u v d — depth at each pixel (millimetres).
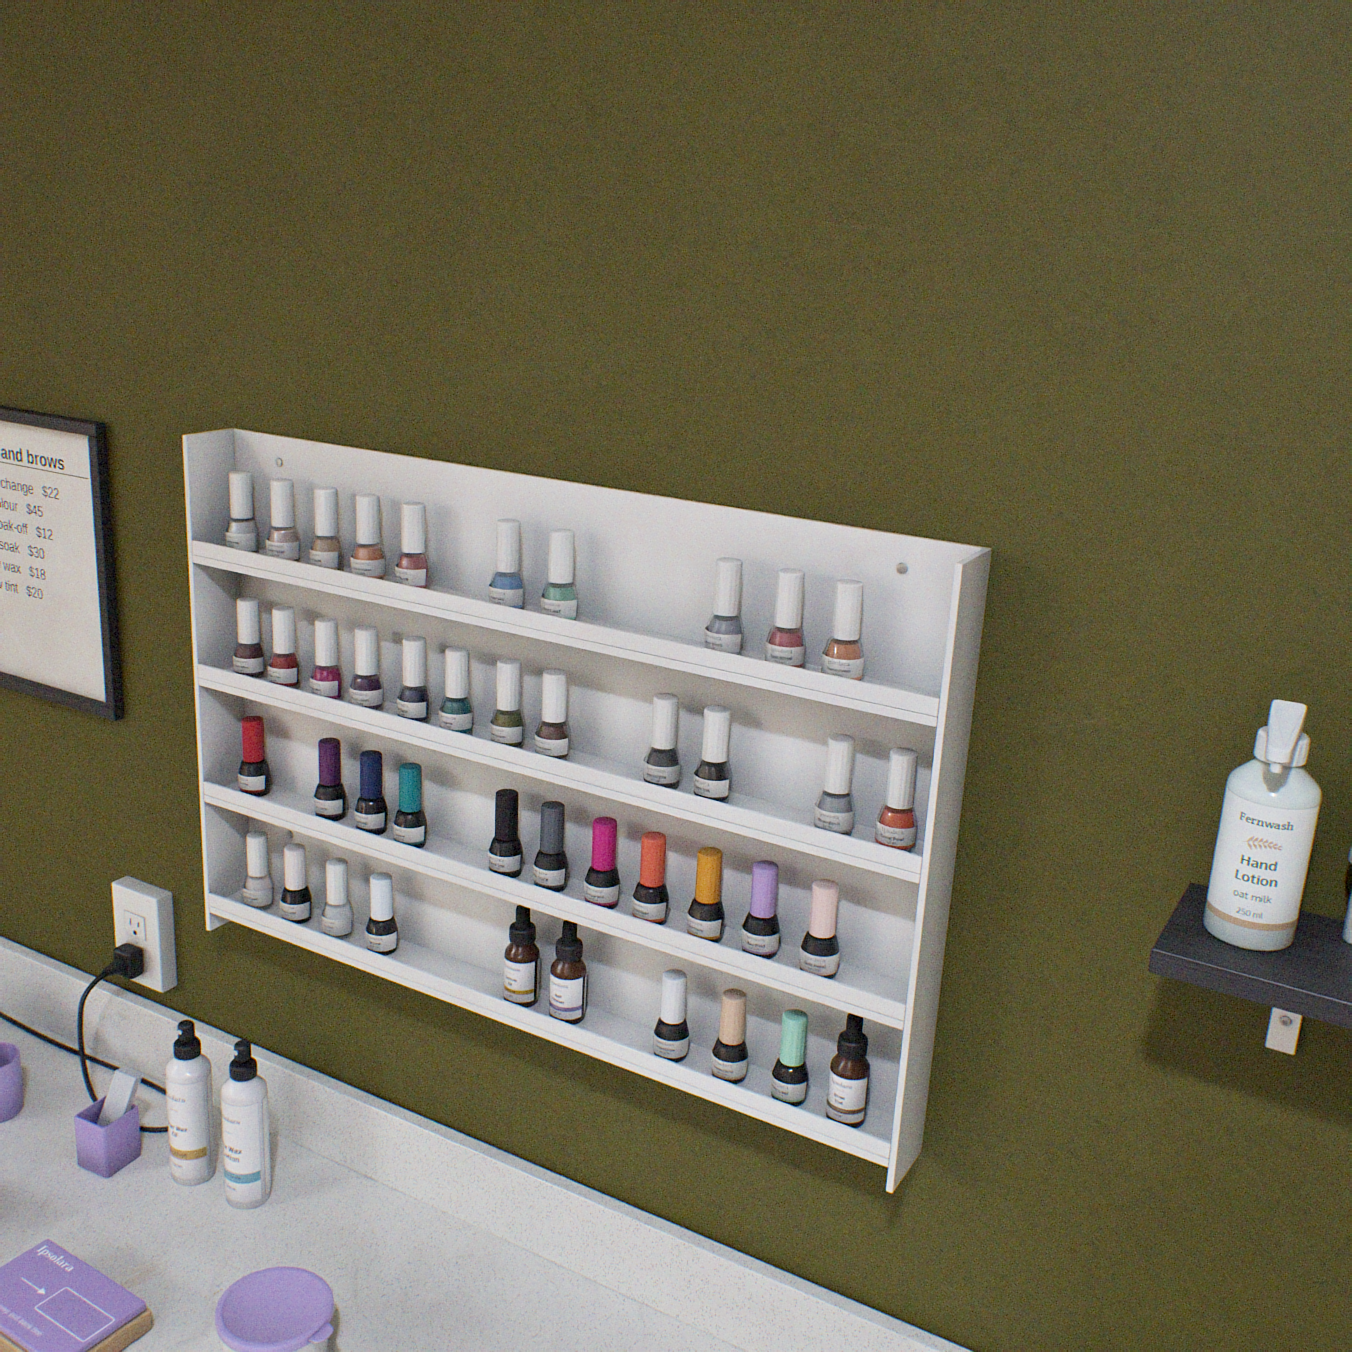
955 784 1129
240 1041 1506
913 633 1137
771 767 1230
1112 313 1014
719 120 1127
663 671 1262
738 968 1221
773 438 1167
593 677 1301
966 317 1066
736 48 1107
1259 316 968
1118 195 995
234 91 1363
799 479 1164
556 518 1282
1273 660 1014
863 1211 1298
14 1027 1840
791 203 1114
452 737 1322
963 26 1020
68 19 1449
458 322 1296
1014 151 1022
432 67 1248
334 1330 1379
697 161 1145
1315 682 1003
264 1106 1515
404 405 1348
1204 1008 1097
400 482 1361
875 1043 1241
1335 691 998
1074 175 1006
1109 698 1078
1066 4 983
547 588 1257
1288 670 1010
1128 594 1054
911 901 1192
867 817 1195
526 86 1206
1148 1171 1151
